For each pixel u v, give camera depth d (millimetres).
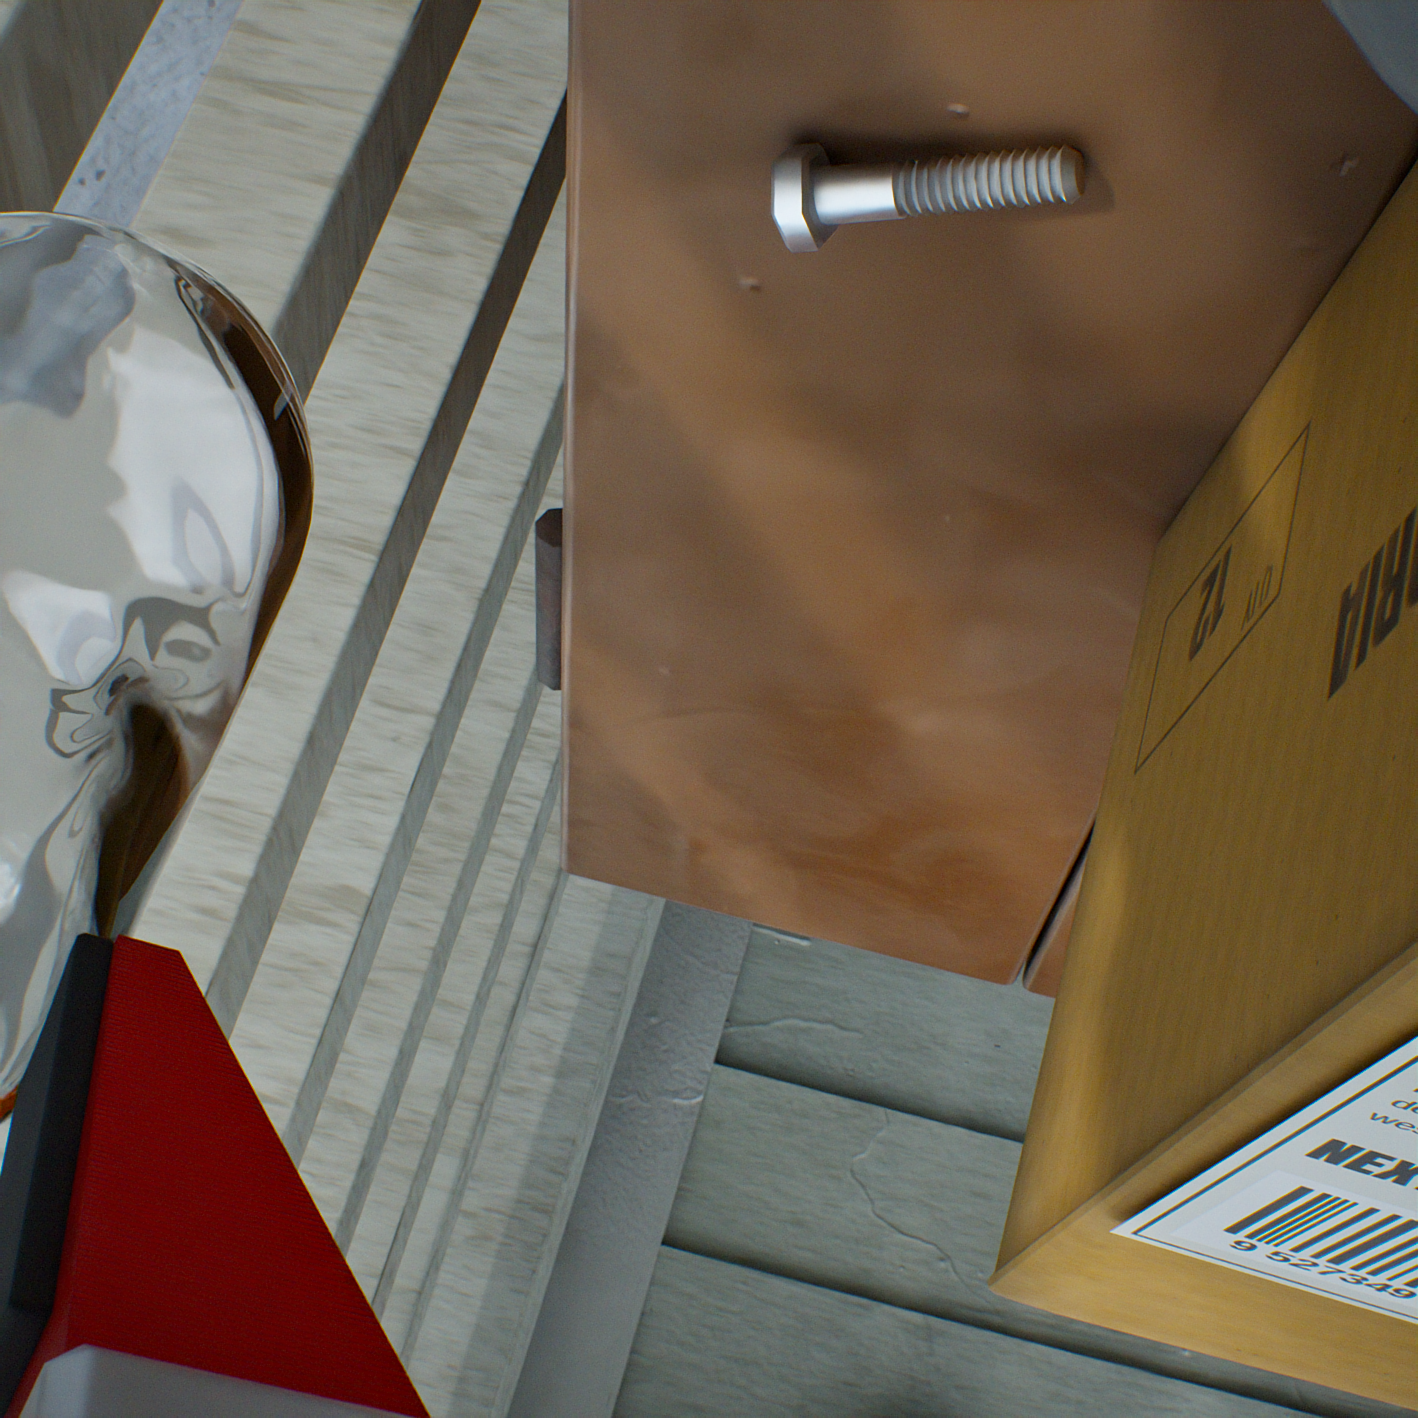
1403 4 87
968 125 316
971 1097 1309
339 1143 720
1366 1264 275
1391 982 212
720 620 449
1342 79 292
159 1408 98
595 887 1214
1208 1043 263
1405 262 286
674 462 406
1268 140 304
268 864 497
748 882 553
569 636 470
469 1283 1118
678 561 434
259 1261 111
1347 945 227
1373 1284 280
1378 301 293
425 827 769
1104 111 307
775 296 359
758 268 354
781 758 493
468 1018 872
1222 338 341
